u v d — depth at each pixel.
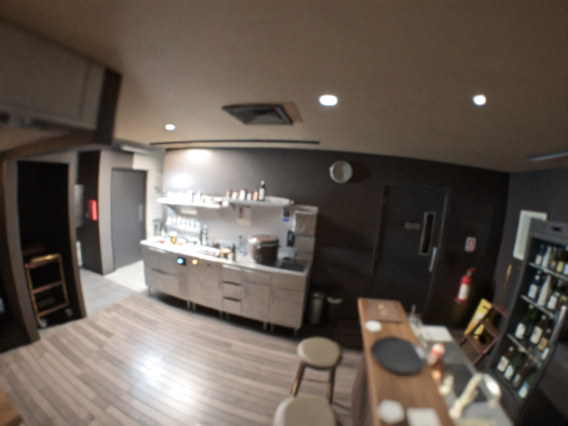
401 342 1.069
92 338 1.957
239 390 1.741
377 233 2.921
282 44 0.750
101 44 0.651
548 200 1.644
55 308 1.974
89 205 3.375
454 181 2.592
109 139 0.958
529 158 1.455
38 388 1.093
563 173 1.427
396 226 2.864
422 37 0.567
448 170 2.602
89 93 0.790
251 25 0.639
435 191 2.687
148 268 3.179
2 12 0.308
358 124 1.695
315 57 0.825
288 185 3.168
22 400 0.913
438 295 2.751
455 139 1.583
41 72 0.551
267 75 1.028
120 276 3.670
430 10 0.442
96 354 1.750
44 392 1.089
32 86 0.534
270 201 3.116
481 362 1.901
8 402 0.494
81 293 2.240
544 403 0.841
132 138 2.739
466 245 2.604
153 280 3.176
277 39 0.719
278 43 0.745
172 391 1.587
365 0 0.470
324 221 3.087
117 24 0.556
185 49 0.779
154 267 3.141
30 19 0.393
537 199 1.820
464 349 2.200
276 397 1.698
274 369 2.070
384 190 2.855
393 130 1.700
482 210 2.509
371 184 2.890
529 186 1.962
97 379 1.457
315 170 3.059
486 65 0.591
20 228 2.043
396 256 2.892
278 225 3.251
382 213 2.887
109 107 0.917
